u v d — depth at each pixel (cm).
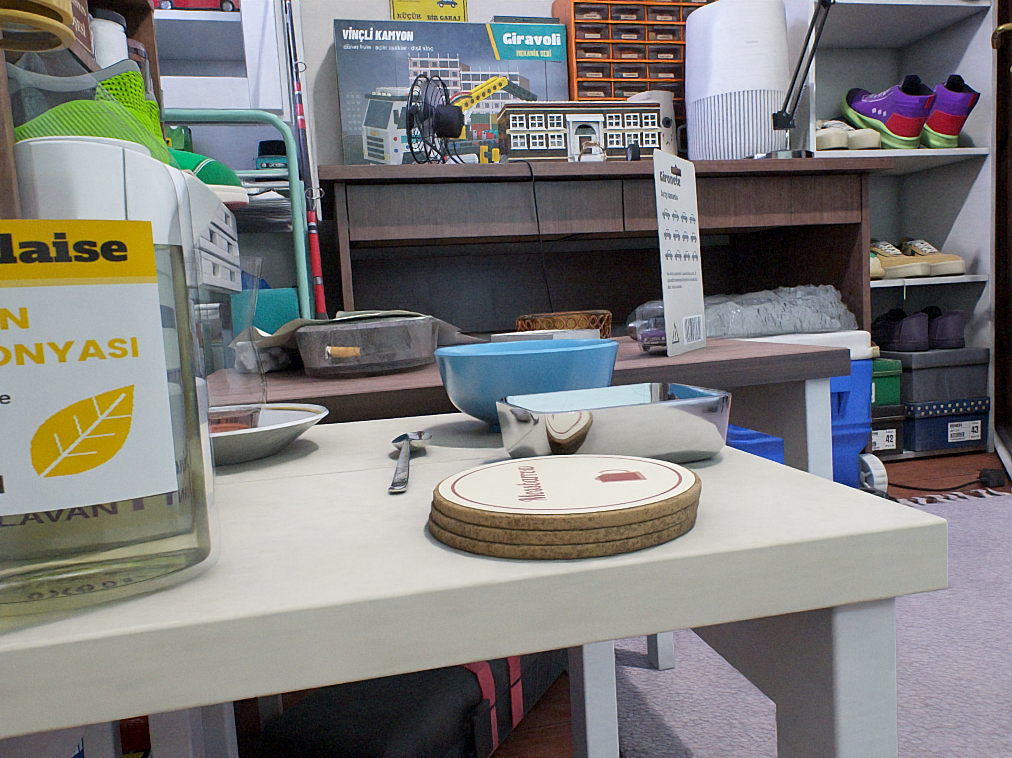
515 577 20.5
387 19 202.6
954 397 208.1
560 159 165.8
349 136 190.1
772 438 161.9
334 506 28.9
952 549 136.9
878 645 24.4
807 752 26.0
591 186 155.6
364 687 77.1
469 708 77.2
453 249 211.2
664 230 63.6
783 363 60.3
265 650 19.2
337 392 53.5
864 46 229.9
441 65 193.7
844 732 24.4
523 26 197.5
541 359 39.3
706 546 22.0
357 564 22.1
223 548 24.4
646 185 158.2
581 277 214.5
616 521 21.6
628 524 21.8
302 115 139.7
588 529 21.5
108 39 129.1
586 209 155.8
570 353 39.6
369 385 57.0
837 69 230.8
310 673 19.5
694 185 71.1
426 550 23.0
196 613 19.1
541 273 211.8
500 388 39.9
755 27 181.2
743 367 59.5
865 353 164.7
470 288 207.8
